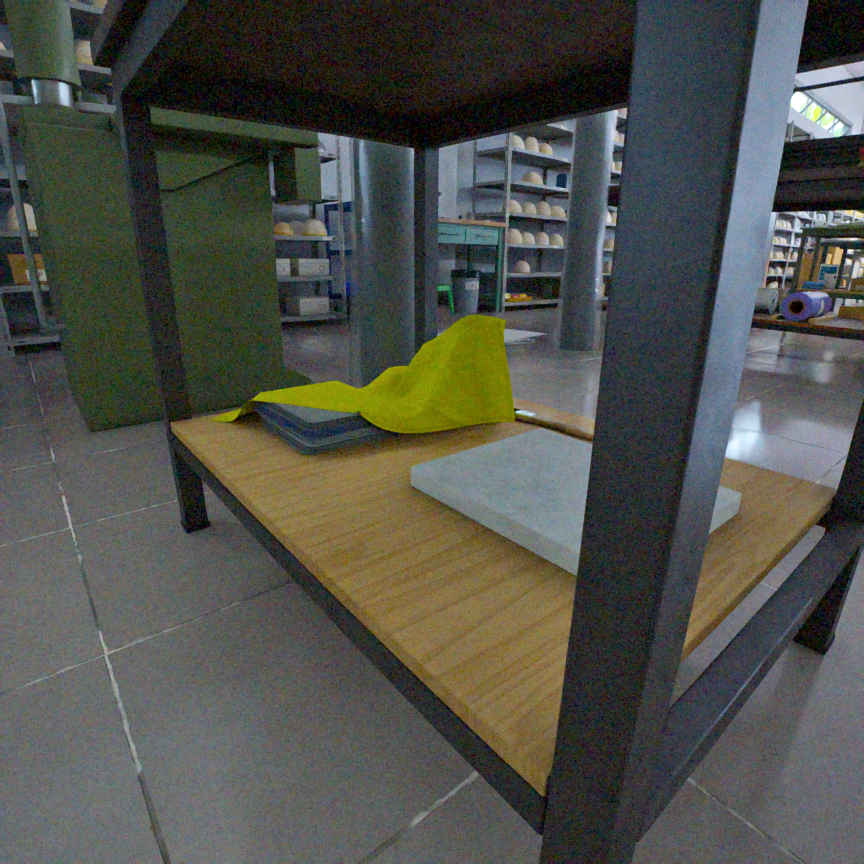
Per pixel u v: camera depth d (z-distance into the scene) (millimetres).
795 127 8391
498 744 308
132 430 1490
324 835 447
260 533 584
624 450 198
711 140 151
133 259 1423
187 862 421
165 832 443
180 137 1395
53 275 1447
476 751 325
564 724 256
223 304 1617
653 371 182
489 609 418
